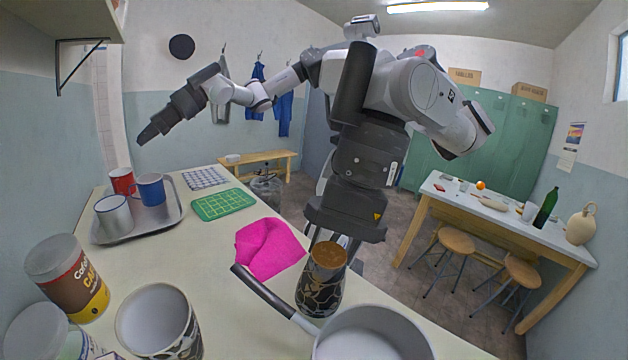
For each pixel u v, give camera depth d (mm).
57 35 169
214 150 2067
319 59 631
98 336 118
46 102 194
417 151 2407
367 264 1361
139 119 1369
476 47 1782
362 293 289
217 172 711
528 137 1301
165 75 1407
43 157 190
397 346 189
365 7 1958
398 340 190
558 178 880
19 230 98
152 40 1189
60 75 239
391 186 205
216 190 585
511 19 1034
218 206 497
